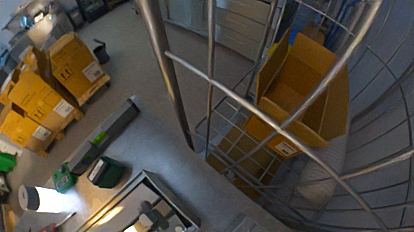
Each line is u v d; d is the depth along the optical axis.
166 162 0.279
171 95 0.277
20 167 1.047
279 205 0.292
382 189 0.097
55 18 1.917
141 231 0.201
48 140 1.091
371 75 0.351
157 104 1.367
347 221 0.161
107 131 0.284
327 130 0.226
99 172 0.211
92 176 0.207
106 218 0.189
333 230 0.185
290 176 0.754
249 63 1.548
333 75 0.055
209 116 0.235
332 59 0.292
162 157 0.285
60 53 0.914
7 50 1.481
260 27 1.021
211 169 0.266
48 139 1.093
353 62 0.606
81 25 2.872
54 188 0.246
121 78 1.591
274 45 0.695
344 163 0.342
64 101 1.095
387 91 0.188
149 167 0.276
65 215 0.212
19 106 0.773
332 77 0.056
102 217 0.187
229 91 0.148
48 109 0.976
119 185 0.258
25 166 1.062
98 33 2.343
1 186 0.708
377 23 0.295
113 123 0.288
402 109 0.119
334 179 0.092
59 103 1.056
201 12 1.376
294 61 0.395
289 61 0.410
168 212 0.219
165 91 1.435
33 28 1.593
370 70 0.367
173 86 0.254
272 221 0.199
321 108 0.299
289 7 0.839
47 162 1.107
